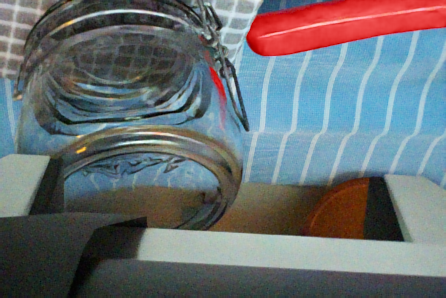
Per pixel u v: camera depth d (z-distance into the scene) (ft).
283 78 2.371
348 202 2.629
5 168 0.457
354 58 2.279
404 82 2.393
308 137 2.555
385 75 2.364
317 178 2.710
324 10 1.969
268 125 2.434
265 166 2.659
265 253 0.253
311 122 2.440
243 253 0.252
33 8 1.781
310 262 0.250
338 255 0.254
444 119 2.467
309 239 0.261
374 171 2.690
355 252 0.256
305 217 2.877
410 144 2.595
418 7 1.966
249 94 2.401
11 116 2.454
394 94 2.422
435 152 2.628
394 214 0.440
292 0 2.165
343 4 1.973
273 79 2.373
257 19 1.988
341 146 2.597
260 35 1.975
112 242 0.254
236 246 0.255
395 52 2.271
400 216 0.432
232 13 1.842
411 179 0.470
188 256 0.250
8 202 0.420
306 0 2.166
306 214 2.864
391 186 0.460
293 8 1.995
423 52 2.278
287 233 2.945
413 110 2.449
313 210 2.671
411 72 2.351
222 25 1.831
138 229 0.261
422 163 2.666
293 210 2.846
